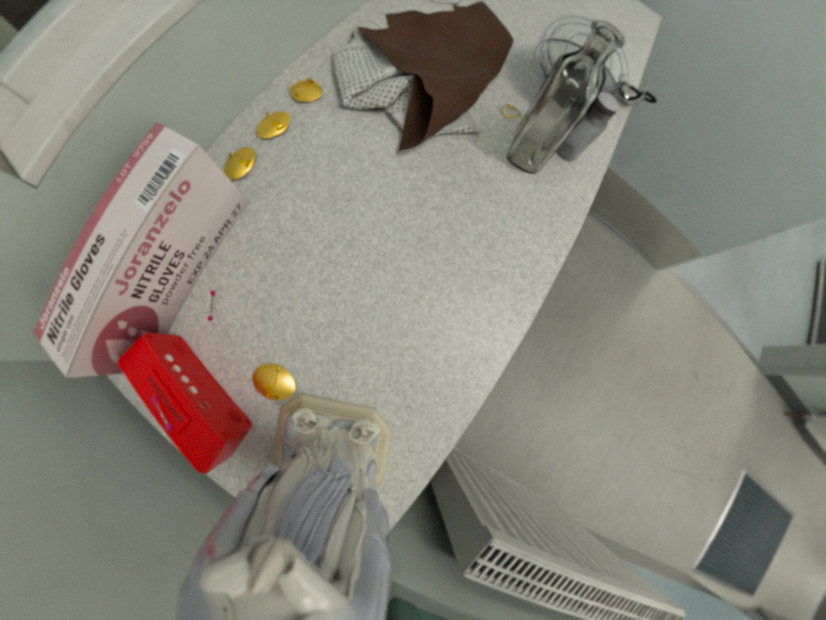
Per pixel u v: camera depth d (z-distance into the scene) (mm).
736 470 1069
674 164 736
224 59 268
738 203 653
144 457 265
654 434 1089
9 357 199
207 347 305
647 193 906
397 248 325
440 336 315
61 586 101
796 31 263
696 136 611
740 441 1091
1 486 116
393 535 448
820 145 362
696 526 1028
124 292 218
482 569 360
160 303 271
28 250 185
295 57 357
